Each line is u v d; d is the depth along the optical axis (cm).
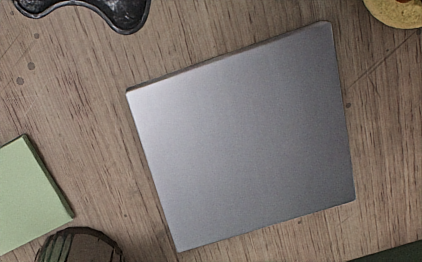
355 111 39.2
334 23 36.5
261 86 36.6
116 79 38.1
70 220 41.9
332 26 36.5
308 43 35.4
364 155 40.8
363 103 39.0
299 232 43.8
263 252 44.6
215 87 36.7
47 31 36.6
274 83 36.6
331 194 40.4
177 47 37.1
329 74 36.3
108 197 42.3
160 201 40.7
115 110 39.1
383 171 41.4
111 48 37.1
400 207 42.8
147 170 41.2
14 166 39.8
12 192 40.8
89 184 41.8
